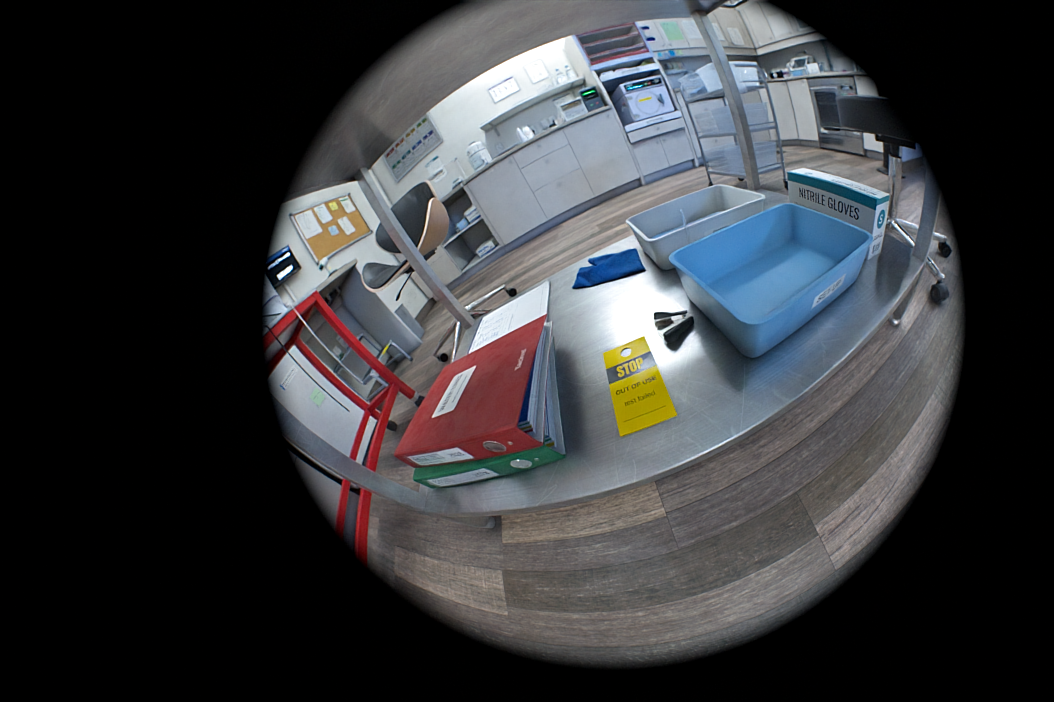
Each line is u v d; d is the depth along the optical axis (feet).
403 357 5.097
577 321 1.588
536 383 1.030
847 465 0.720
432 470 0.848
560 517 1.197
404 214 2.794
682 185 5.569
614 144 6.067
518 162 5.756
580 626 0.553
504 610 0.643
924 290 0.917
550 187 6.468
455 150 6.194
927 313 0.813
